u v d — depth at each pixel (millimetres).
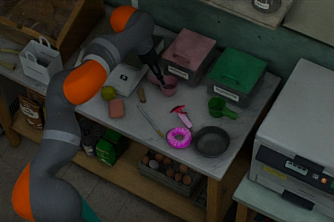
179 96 2929
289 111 2536
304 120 2509
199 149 2746
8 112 3578
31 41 2971
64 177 3695
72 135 2279
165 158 3322
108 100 2904
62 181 2237
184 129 2785
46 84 2987
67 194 2210
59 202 2187
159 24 3184
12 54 3107
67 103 2347
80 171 3714
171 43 3109
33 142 3837
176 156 2751
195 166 2722
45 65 3059
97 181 3673
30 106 3513
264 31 2814
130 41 2494
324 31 2615
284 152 2476
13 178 3700
